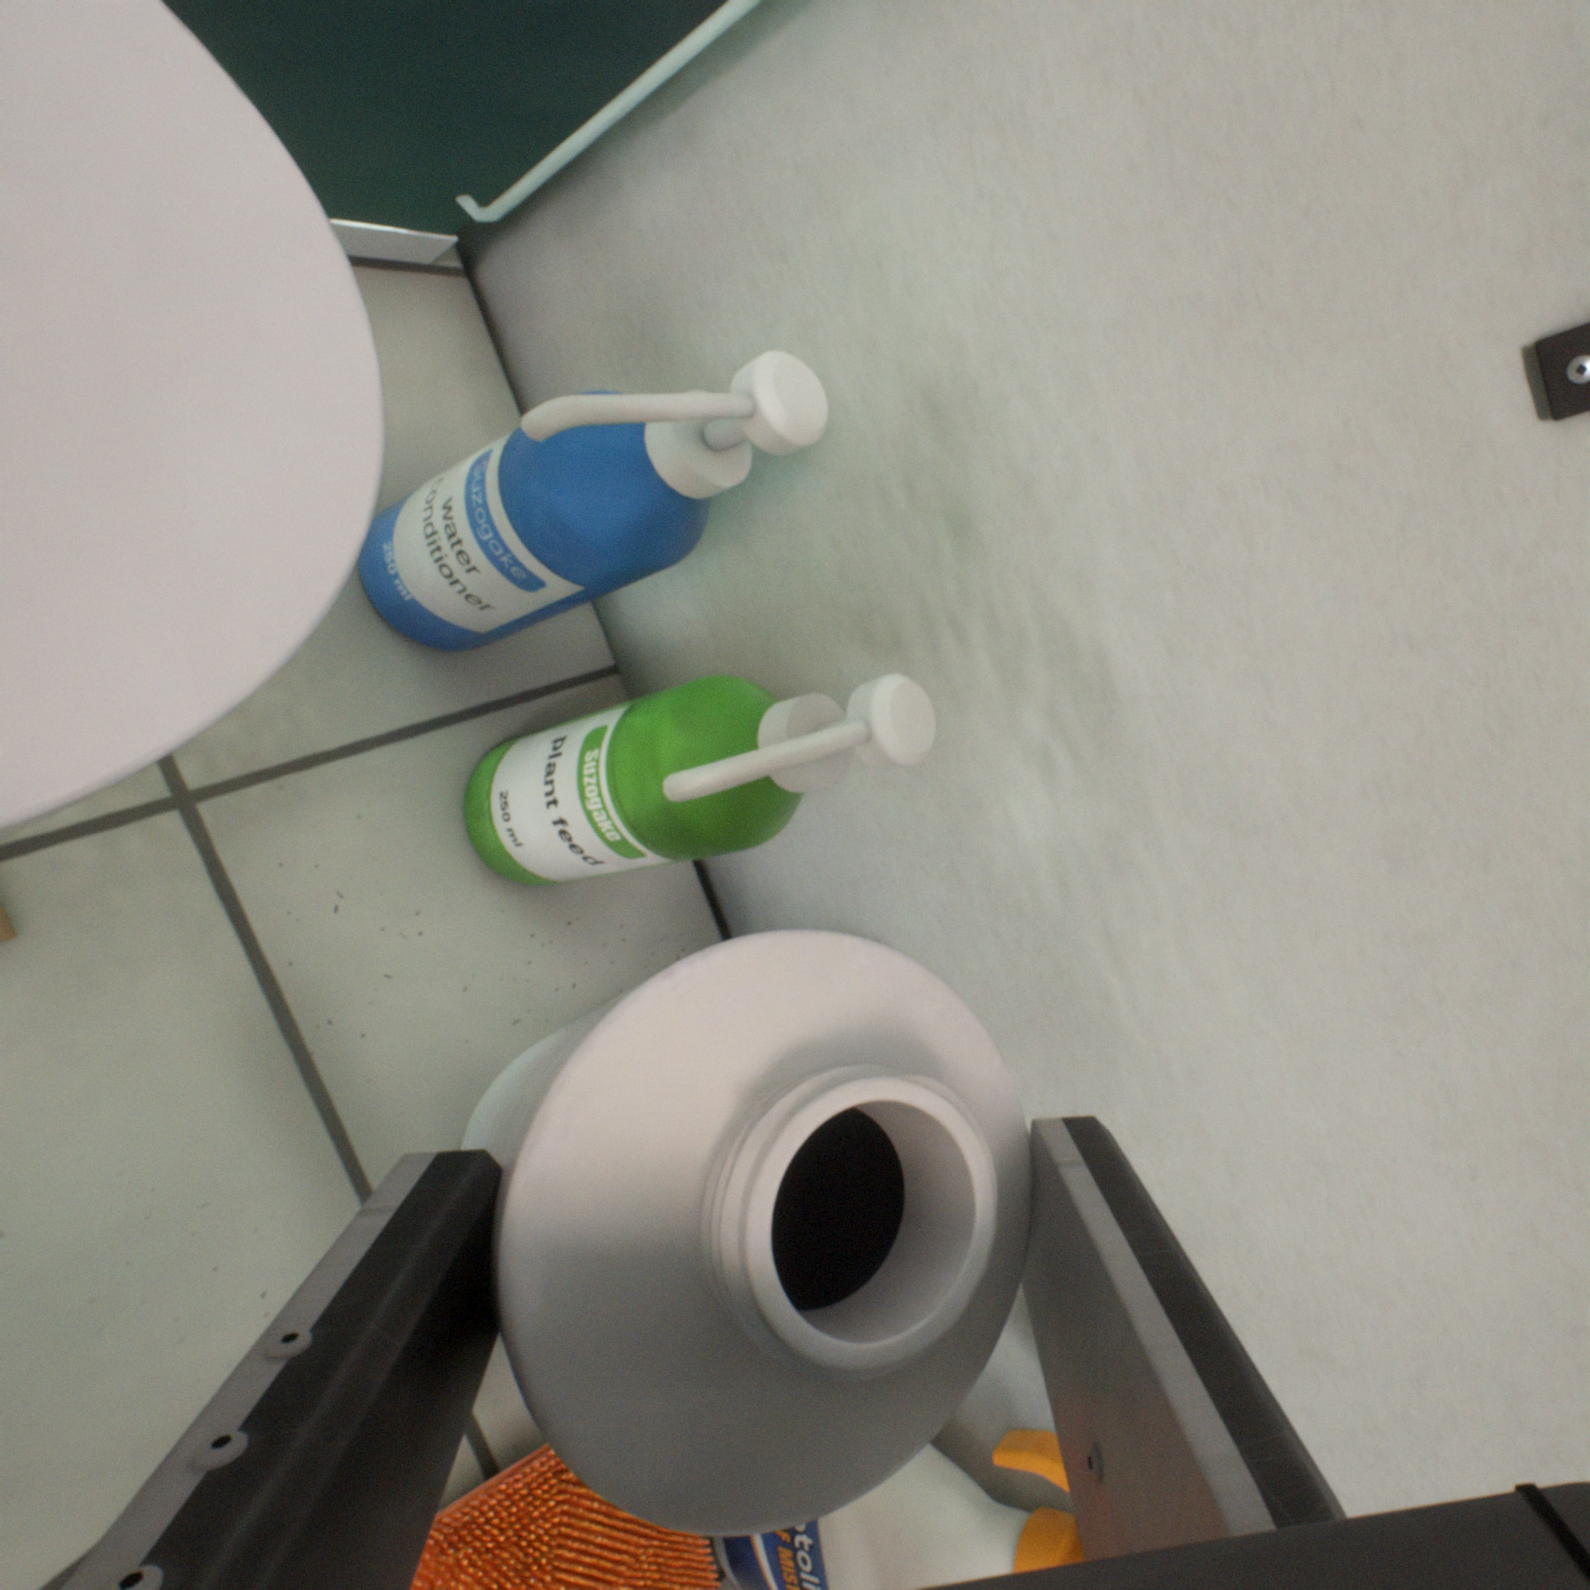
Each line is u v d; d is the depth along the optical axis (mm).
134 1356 299
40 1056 295
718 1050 94
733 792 346
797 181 389
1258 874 380
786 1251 158
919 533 408
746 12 379
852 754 361
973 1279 82
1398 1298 404
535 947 427
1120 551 369
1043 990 444
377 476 104
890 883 469
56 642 81
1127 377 350
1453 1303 393
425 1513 79
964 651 414
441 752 411
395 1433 72
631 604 498
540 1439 389
